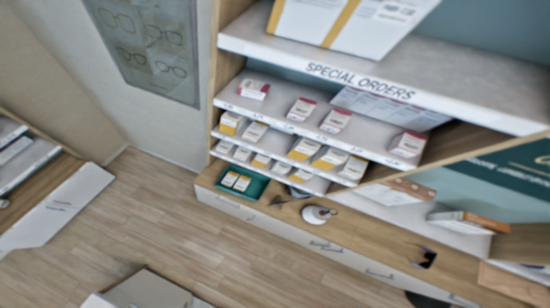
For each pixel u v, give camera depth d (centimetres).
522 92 33.4
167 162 223.5
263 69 62.6
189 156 178.5
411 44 38.4
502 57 37.1
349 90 51.6
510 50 36.7
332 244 116.2
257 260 182.3
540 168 52.1
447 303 167.7
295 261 182.3
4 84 105.2
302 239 144.1
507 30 34.7
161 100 109.1
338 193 80.5
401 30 30.9
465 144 42.0
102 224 194.3
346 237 105.6
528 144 48.0
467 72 35.3
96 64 103.5
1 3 87.1
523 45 35.5
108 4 66.0
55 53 111.0
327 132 53.8
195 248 186.1
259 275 177.2
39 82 117.9
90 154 190.5
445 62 36.3
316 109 57.1
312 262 182.1
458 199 79.3
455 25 36.7
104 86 122.7
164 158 219.8
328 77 38.0
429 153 49.3
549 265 64.1
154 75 90.8
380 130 54.3
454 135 46.2
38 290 170.6
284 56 37.8
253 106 57.3
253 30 39.7
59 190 151.0
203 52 67.8
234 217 198.5
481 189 69.7
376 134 53.7
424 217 84.4
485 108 31.8
